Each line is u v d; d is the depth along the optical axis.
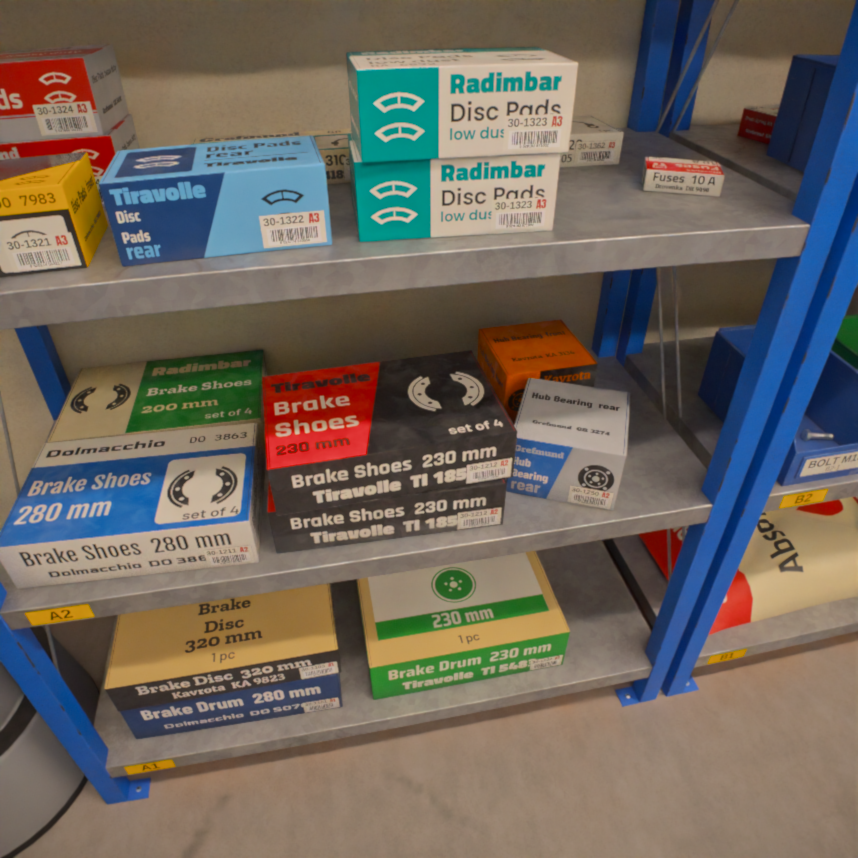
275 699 1.033
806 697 1.210
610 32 0.911
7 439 0.890
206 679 0.964
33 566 0.764
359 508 0.806
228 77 0.854
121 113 0.723
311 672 1.007
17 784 0.958
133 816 1.049
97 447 0.886
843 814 1.039
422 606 1.127
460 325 1.156
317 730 1.050
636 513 0.884
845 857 0.987
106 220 0.652
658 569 1.316
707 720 1.179
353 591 1.278
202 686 0.973
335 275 0.587
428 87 0.534
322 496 0.776
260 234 0.585
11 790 0.951
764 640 1.177
